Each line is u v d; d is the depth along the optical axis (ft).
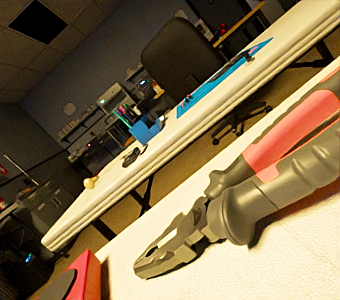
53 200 10.759
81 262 0.672
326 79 0.443
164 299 0.417
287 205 0.353
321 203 0.347
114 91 16.241
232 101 1.726
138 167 1.894
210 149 7.538
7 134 14.364
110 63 17.666
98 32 17.170
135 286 0.513
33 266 8.383
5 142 13.719
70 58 17.449
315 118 0.445
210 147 7.698
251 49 2.586
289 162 0.343
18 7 10.045
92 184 2.642
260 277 0.320
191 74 5.920
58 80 17.735
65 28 14.113
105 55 17.529
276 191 0.342
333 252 0.279
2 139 13.685
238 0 17.394
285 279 0.294
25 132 16.072
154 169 1.895
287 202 0.344
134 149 2.232
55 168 15.919
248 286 0.322
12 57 12.686
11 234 9.453
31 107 18.054
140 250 0.632
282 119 0.460
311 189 0.328
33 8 10.742
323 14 1.551
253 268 0.339
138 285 0.508
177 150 1.844
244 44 18.204
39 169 14.468
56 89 17.866
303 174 0.325
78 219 2.048
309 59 7.787
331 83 0.428
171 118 2.776
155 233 0.651
